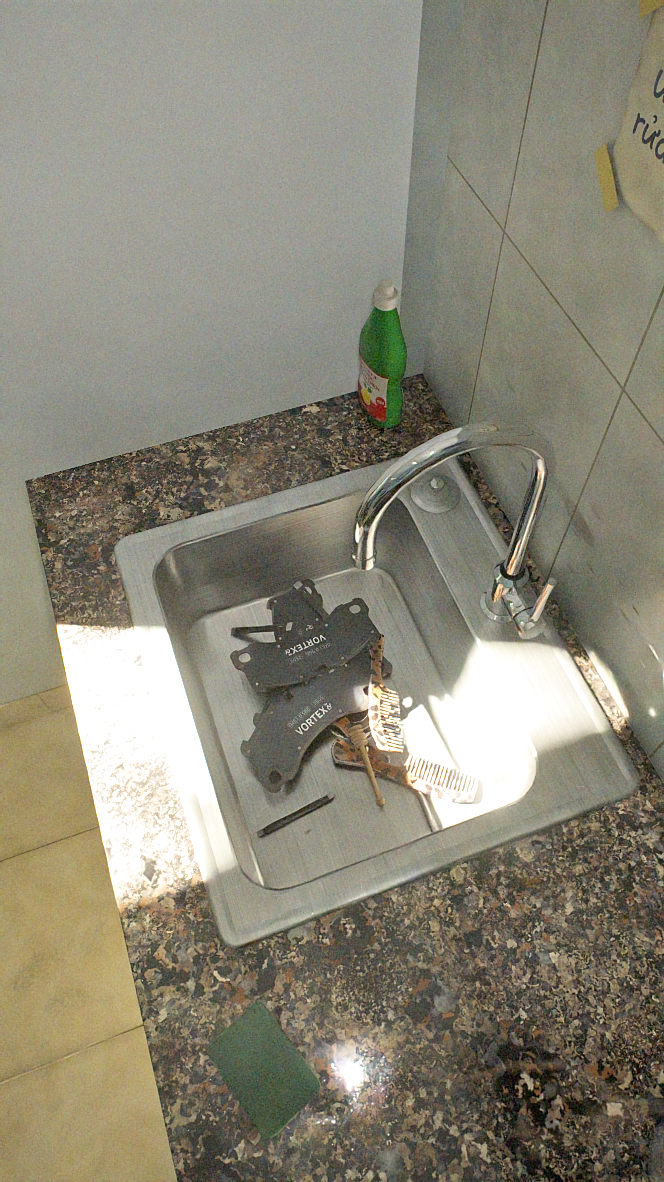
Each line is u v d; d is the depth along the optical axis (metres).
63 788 1.795
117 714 0.962
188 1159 0.739
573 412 0.865
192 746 0.939
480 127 0.870
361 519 0.758
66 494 1.131
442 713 1.146
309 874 1.033
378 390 1.136
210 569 1.147
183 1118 0.756
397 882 0.861
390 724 1.085
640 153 0.642
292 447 1.175
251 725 1.136
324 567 1.239
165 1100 0.763
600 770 0.925
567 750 0.937
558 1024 0.796
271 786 1.058
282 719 1.101
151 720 0.958
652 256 0.672
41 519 1.108
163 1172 1.438
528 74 0.759
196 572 1.141
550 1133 0.750
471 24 0.826
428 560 1.096
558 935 0.837
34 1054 1.532
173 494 1.131
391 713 1.098
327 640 1.155
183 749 0.937
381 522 1.186
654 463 0.755
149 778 0.922
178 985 0.813
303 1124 0.753
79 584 1.055
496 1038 0.789
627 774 0.922
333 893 0.856
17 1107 1.488
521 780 0.982
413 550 1.142
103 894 1.680
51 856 1.719
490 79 0.823
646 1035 0.791
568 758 0.932
